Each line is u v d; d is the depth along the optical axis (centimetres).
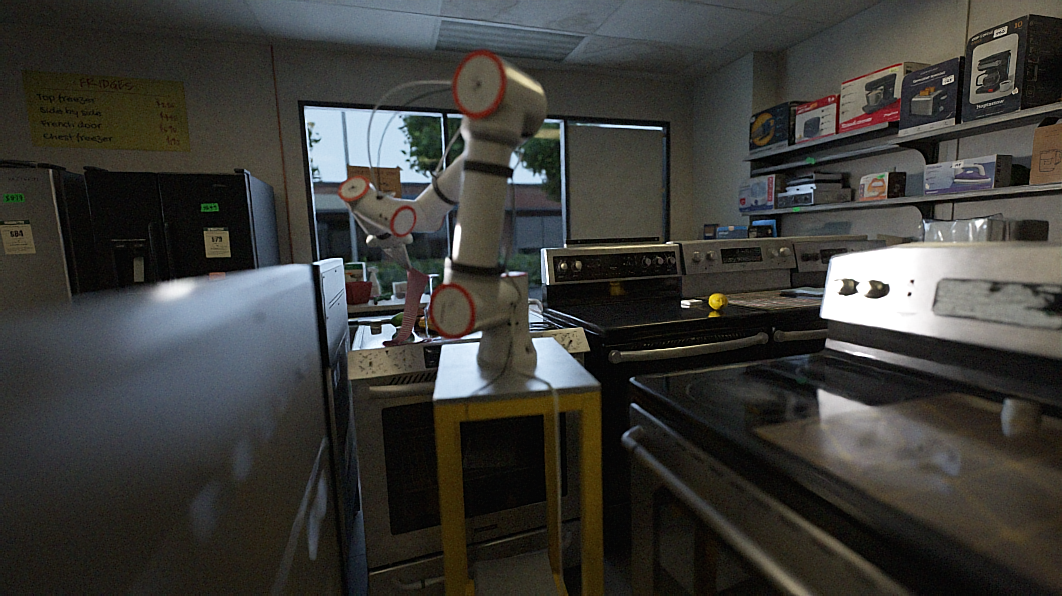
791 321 187.4
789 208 352.4
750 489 67.8
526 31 347.9
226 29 327.4
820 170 356.5
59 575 17.3
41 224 258.8
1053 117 217.9
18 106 313.0
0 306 257.1
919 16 297.8
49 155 320.9
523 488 155.3
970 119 241.8
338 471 135.9
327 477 81.1
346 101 375.4
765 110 382.9
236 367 38.4
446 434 84.9
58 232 261.5
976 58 237.5
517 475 183.1
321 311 128.5
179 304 29.5
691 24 343.9
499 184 85.8
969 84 241.1
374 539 137.6
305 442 64.9
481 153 83.5
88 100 323.9
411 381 136.2
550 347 120.9
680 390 93.0
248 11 303.8
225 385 35.7
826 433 70.7
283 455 52.2
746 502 68.8
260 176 362.1
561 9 315.2
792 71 391.4
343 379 164.2
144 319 25.2
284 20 317.4
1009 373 82.9
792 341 189.3
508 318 100.1
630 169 468.2
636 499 103.8
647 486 98.4
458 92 82.3
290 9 303.1
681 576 105.3
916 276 96.1
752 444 67.6
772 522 64.0
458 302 88.3
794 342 189.7
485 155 83.5
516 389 87.2
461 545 87.9
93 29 320.0
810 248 262.6
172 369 27.3
